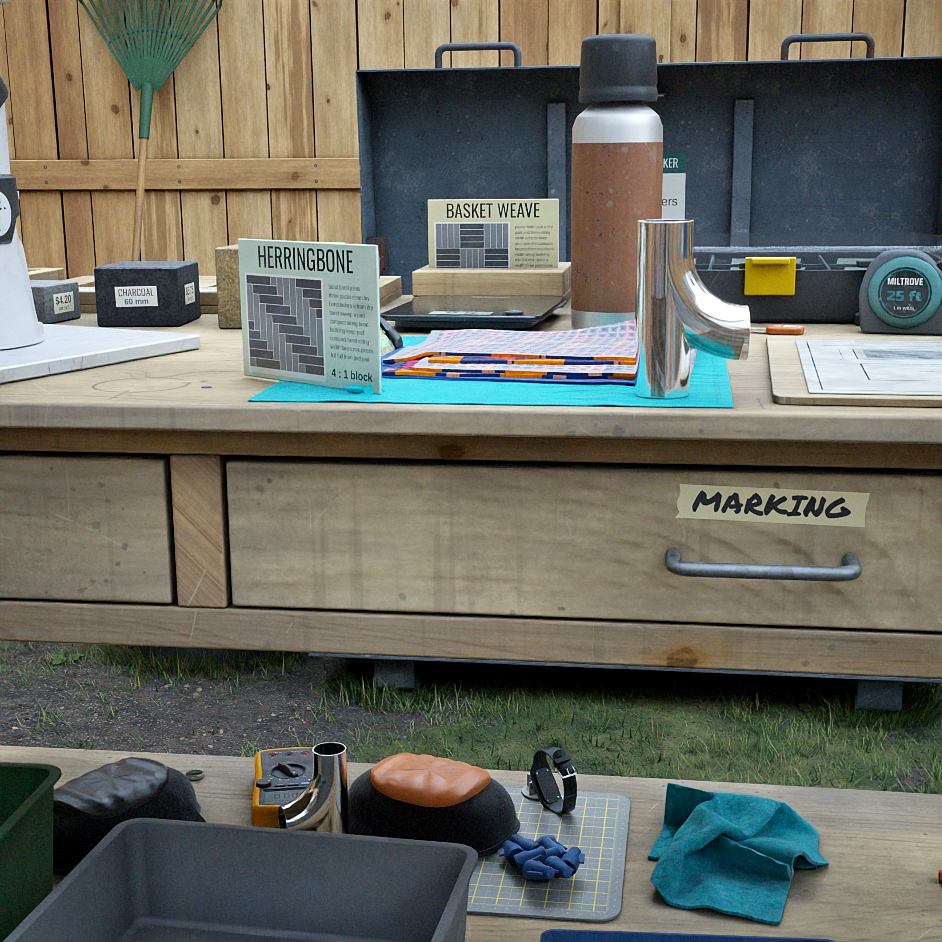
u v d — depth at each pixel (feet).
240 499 3.449
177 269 4.769
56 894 4.380
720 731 8.513
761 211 10.380
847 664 3.315
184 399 3.371
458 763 5.562
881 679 8.548
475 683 9.320
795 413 3.106
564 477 3.320
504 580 3.394
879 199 10.240
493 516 3.365
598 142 4.332
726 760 8.107
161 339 4.129
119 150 14.382
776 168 10.283
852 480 3.225
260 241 3.560
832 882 5.129
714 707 8.854
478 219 5.420
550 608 3.392
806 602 3.299
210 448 3.433
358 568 3.442
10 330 3.948
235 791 5.906
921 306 4.333
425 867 4.665
